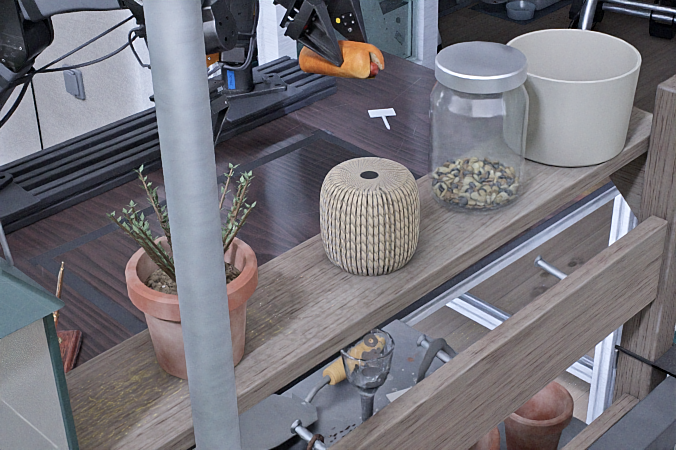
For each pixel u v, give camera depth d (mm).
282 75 2331
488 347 885
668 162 1017
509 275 3063
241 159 2101
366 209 801
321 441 859
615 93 937
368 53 1608
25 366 598
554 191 939
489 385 900
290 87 2263
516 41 1006
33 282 601
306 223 1898
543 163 976
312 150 2125
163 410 712
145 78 2682
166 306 689
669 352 1138
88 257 1822
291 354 758
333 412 1330
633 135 1023
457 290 1793
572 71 1038
